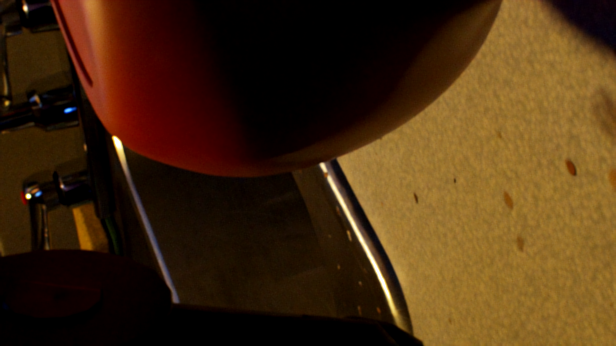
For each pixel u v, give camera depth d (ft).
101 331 0.383
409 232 0.962
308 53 0.457
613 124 0.610
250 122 0.484
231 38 0.449
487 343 0.864
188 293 2.517
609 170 0.627
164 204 2.664
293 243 2.588
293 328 0.395
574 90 0.639
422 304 0.980
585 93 0.629
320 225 1.191
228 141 0.498
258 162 0.520
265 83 0.465
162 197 2.677
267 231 2.610
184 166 0.544
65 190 3.083
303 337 0.389
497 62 0.720
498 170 0.762
